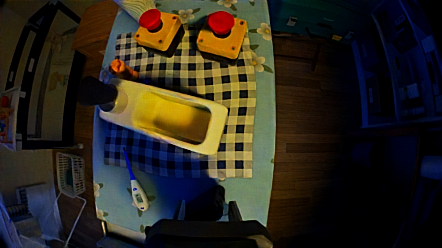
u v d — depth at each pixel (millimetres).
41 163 1185
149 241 116
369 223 734
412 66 530
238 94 292
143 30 266
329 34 640
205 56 292
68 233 1268
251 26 302
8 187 659
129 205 297
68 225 1274
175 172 292
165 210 289
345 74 1115
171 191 291
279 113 1156
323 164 1085
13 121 564
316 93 1136
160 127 247
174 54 312
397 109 635
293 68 1170
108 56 332
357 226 767
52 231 1050
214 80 299
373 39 800
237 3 310
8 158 729
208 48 255
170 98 210
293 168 1111
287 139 1134
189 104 218
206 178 287
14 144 550
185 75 306
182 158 293
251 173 279
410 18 340
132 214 295
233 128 288
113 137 311
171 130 245
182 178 291
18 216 567
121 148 307
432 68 268
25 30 746
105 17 898
